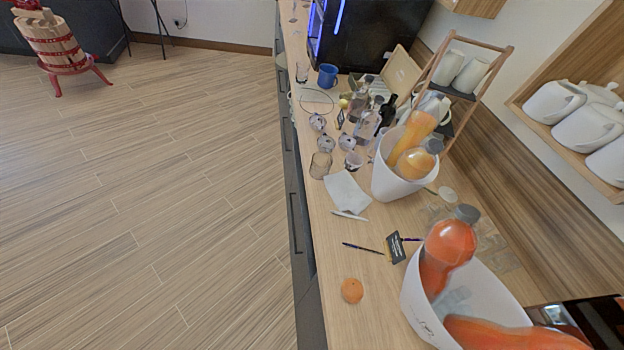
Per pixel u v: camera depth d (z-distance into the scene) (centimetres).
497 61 79.8
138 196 169.0
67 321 120.5
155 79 257.7
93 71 248.1
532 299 74.0
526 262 79.9
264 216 176.0
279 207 183.1
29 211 150.4
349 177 90.8
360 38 128.6
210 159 201.2
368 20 121.9
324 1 116.5
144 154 192.8
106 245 145.4
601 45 56.8
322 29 122.5
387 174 70.8
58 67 204.6
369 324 61.7
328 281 66.7
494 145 90.7
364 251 74.4
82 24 225.7
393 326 62.4
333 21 120.2
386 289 68.1
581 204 66.9
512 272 78.8
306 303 97.6
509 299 52.3
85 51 244.0
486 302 56.5
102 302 127.6
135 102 229.6
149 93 241.5
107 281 133.9
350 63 139.3
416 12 122.0
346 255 72.5
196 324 128.3
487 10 90.2
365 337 59.7
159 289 135.6
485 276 55.9
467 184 102.2
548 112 60.0
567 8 71.4
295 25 185.2
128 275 137.4
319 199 84.0
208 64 295.4
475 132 98.6
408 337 61.4
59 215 151.9
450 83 86.9
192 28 298.0
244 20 298.4
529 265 79.1
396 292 68.1
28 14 181.4
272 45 326.7
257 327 132.1
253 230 167.7
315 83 133.7
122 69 258.7
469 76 82.0
